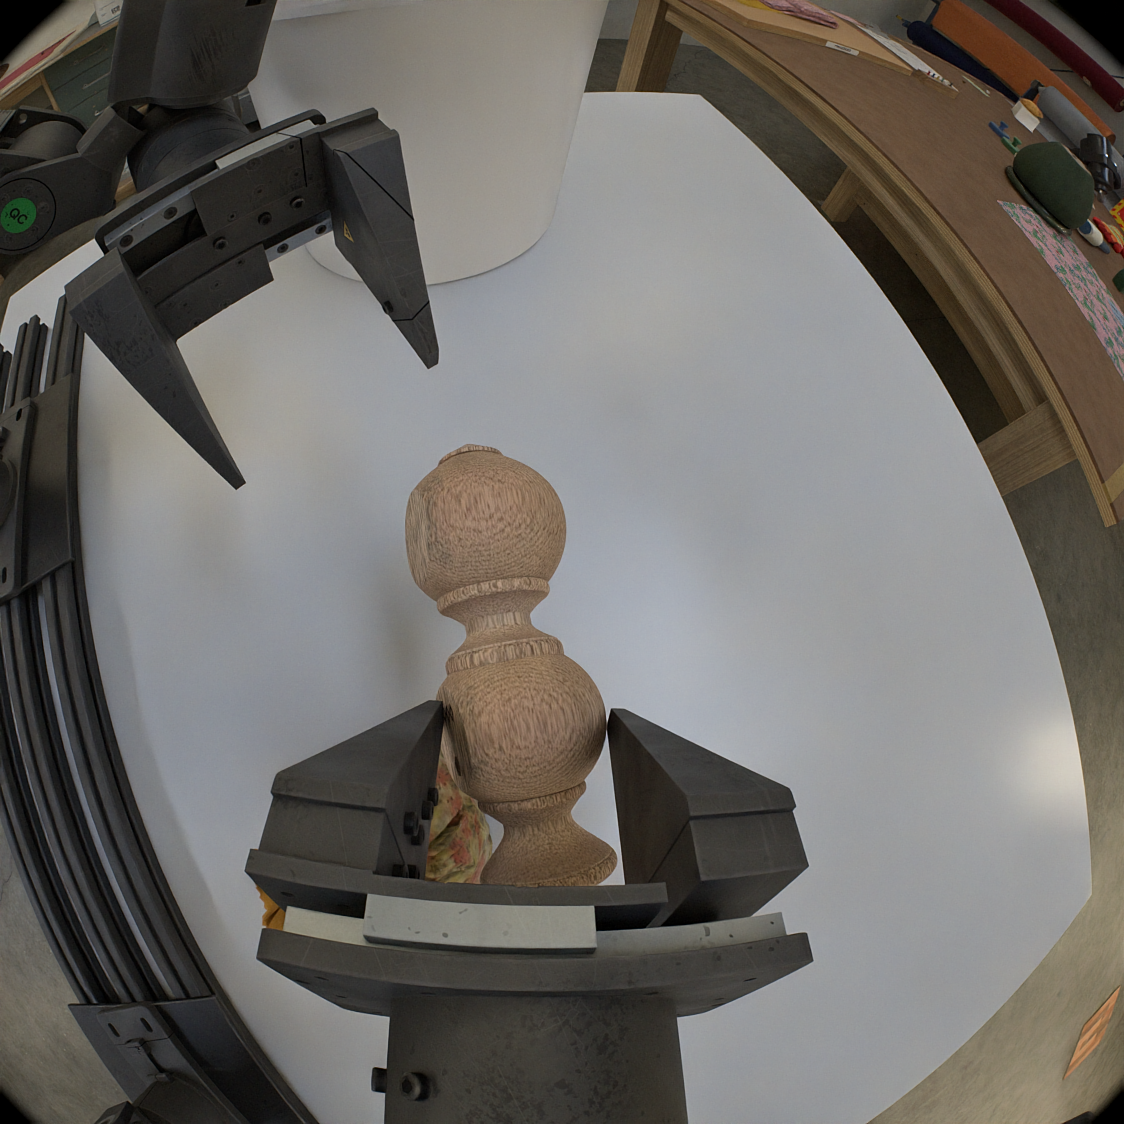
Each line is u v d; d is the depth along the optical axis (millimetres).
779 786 109
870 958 333
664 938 83
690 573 388
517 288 429
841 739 374
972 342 1415
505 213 365
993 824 374
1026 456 564
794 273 484
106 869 274
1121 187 869
